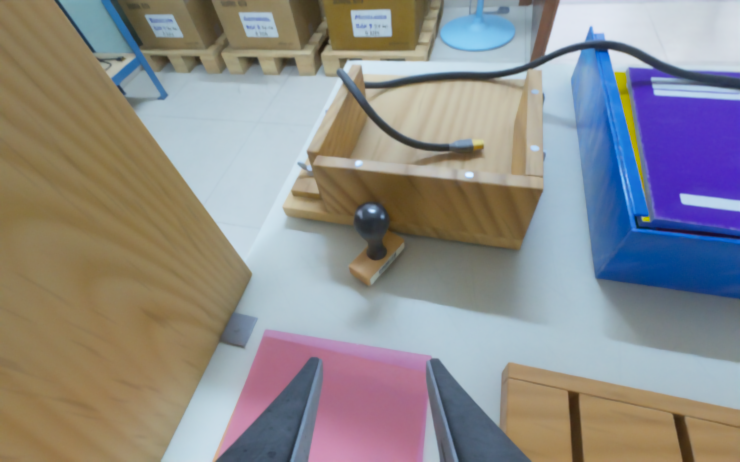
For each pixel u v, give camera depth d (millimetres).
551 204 318
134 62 1766
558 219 307
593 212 293
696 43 1672
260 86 1921
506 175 244
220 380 261
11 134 134
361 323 273
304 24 1839
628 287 265
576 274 276
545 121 383
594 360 238
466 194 255
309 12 1868
